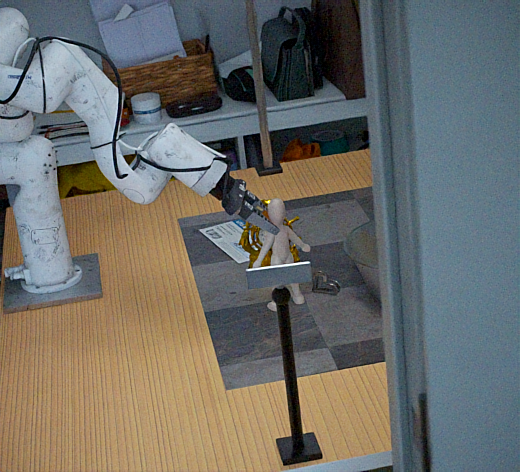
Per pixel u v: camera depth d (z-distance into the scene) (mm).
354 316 2082
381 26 1008
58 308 2247
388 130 1049
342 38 3084
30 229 2244
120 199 2741
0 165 2195
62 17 3322
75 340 2120
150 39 3324
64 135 3095
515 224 944
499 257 957
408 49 901
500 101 900
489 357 999
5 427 1871
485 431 1032
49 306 2258
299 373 1923
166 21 3318
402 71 984
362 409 1808
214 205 2642
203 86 3236
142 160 2055
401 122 1010
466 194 935
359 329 2037
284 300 1598
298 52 3126
